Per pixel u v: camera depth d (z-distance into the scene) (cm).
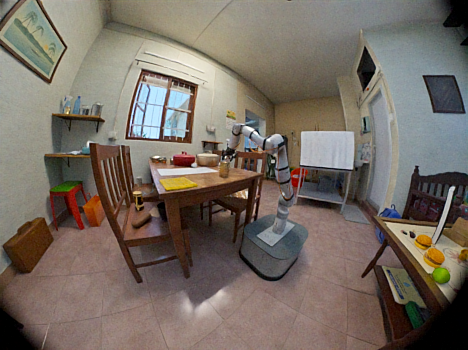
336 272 23.2
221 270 50.1
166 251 59.9
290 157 346.2
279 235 57.3
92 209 48.2
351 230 52.5
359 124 113.8
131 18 49.3
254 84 278.5
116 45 60.0
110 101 78.9
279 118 378.7
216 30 107.9
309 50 107.4
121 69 78.2
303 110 302.0
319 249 51.1
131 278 24.9
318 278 26.3
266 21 80.3
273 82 249.9
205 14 76.2
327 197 116.4
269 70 203.0
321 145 124.8
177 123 155.8
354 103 116.3
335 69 117.8
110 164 38.2
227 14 77.1
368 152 87.7
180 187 39.9
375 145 70.5
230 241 84.7
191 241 79.6
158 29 86.9
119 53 67.9
